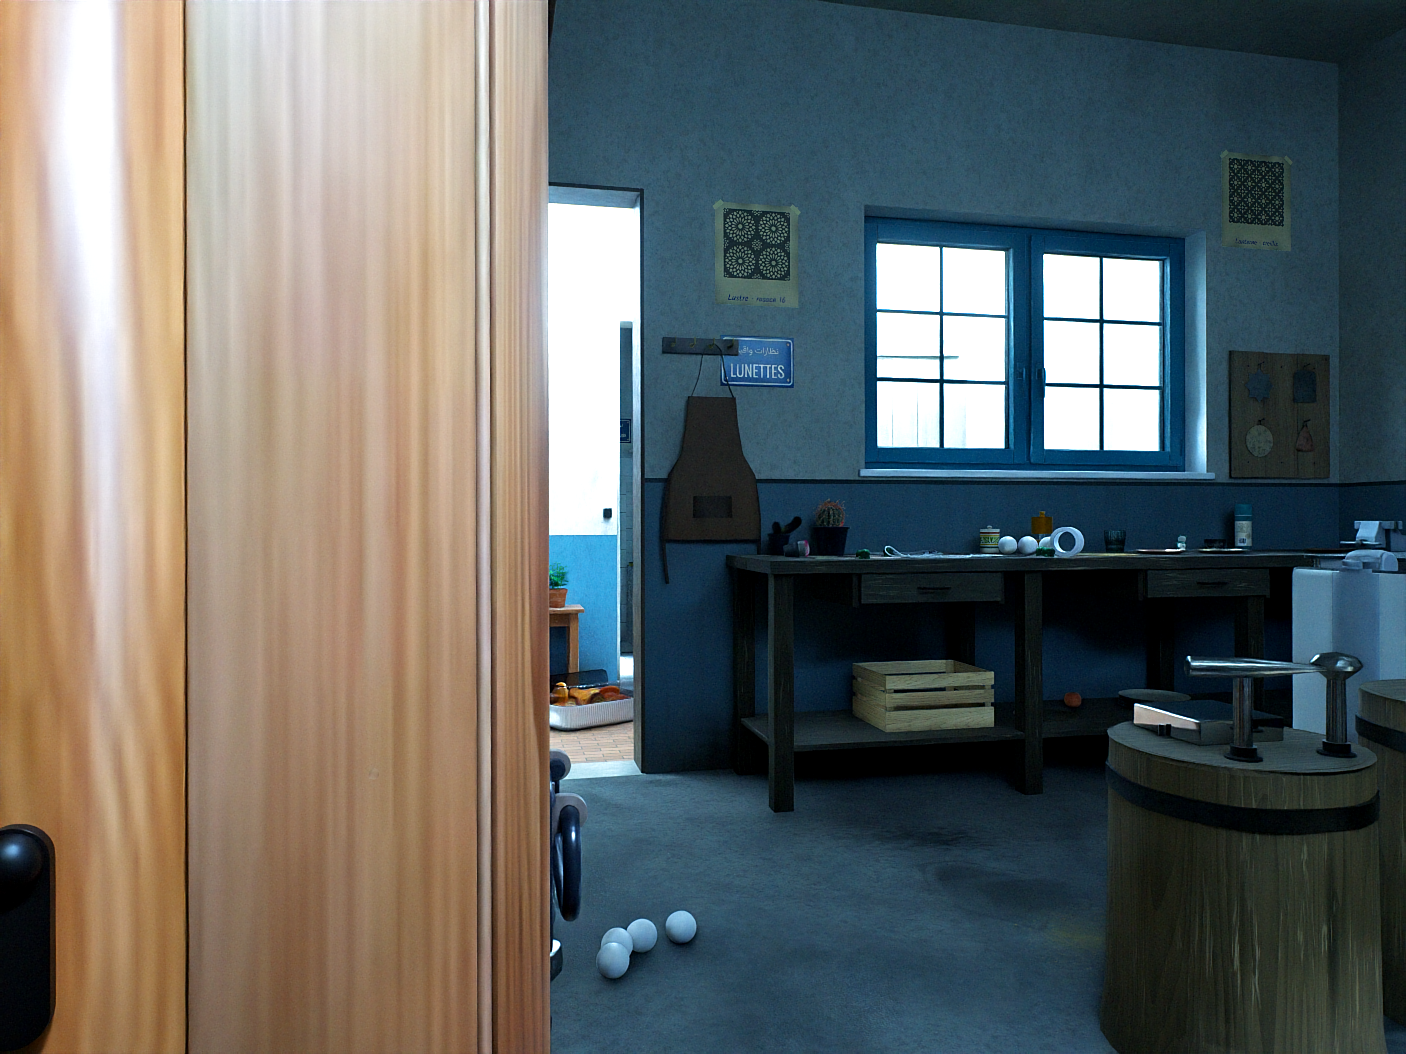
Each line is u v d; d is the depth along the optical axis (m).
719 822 3.040
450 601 0.278
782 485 3.746
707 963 2.067
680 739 3.660
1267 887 1.530
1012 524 3.958
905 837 2.891
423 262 0.270
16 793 0.225
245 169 0.241
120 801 0.231
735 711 3.634
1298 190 4.257
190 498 0.236
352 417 0.255
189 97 0.236
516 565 0.307
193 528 0.237
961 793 3.359
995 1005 1.885
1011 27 3.957
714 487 3.638
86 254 0.229
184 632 0.238
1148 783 1.655
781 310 3.746
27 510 0.225
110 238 0.231
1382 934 1.865
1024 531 3.970
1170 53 4.118
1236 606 3.579
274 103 0.244
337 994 0.252
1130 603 4.076
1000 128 3.946
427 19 0.271
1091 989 1.948
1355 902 1.548
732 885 2.512
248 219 0.241
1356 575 2.271
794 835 2.912
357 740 0.256
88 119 0.229
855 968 2.043
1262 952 1.531
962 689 3.650
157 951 0.234
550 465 5.139
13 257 0.224
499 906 0.297
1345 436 4.271
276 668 0.244
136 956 0.232
